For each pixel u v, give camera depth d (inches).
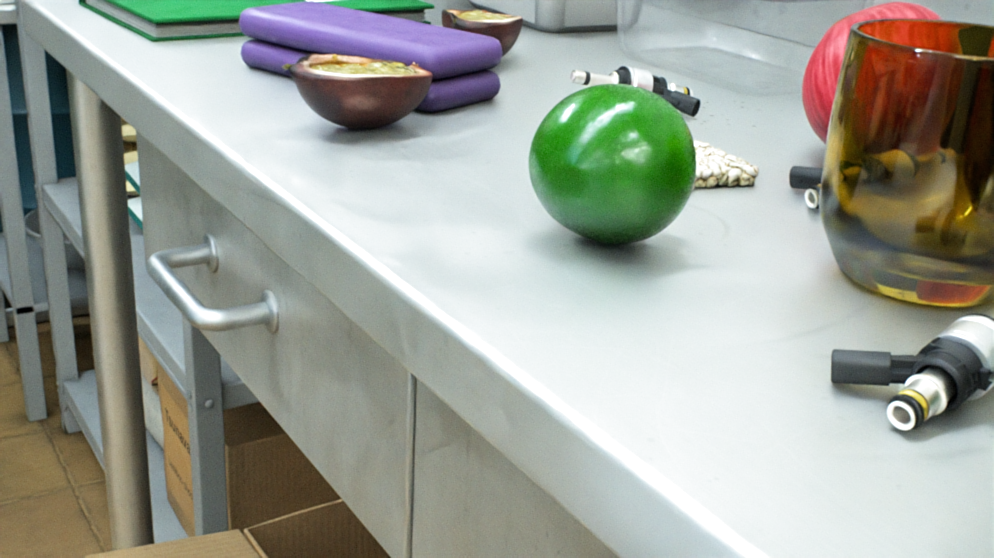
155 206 28.66
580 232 16.21
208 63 26.58
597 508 11.65
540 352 13.21
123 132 65.98
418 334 14.57
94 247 36.02
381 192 18.38
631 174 15.29
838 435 11.78
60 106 88.56
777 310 14.76
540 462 12.48
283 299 21.72
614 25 33.56
